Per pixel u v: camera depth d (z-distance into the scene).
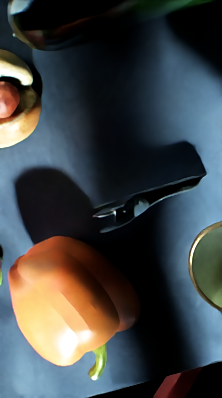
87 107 0.314
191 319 0.365
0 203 0.372
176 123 0.300
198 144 0.302
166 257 0.347
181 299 0.359
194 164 0.309
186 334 0.373
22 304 0.310
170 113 0.298
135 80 0.296
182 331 0.372
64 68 0.306
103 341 0.328
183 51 0.279
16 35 0.260
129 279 0.366
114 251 0.359
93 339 0.320
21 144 0.342
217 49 0.273
